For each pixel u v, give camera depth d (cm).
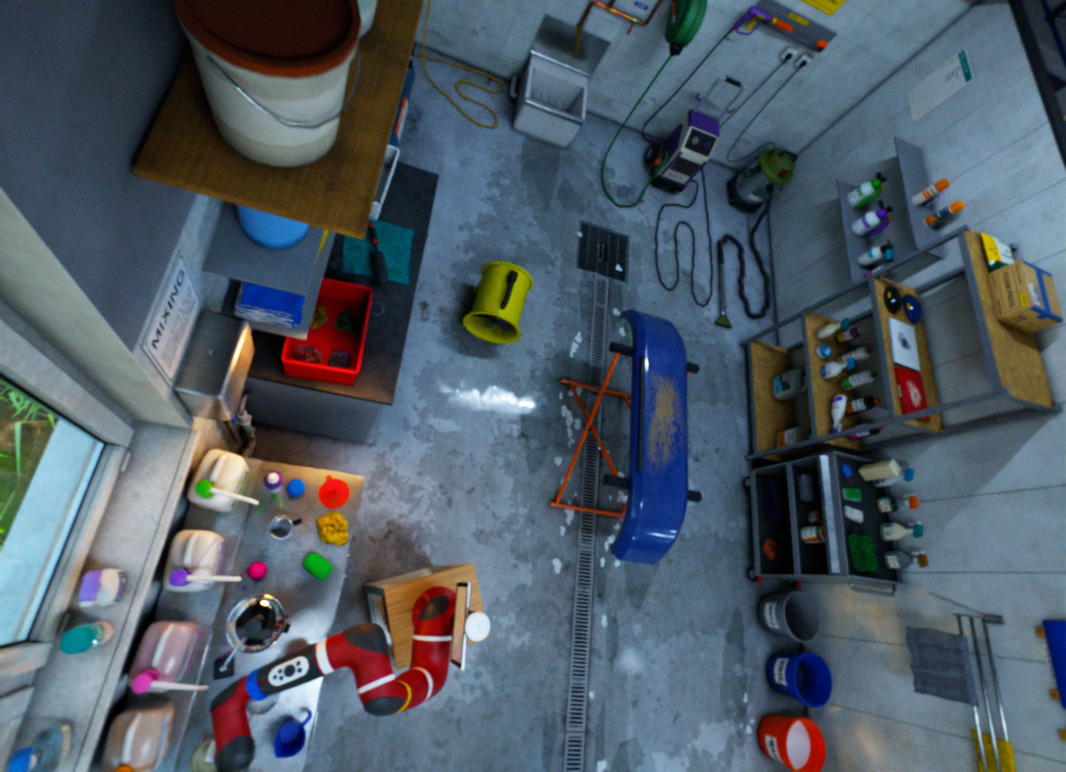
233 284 193.8
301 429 312.0
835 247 440.2
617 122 494.9
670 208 483.7
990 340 279.0
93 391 145.7
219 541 193.5
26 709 149.4
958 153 360.0
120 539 168.4
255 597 189.5
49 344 119.7
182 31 109.1
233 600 205.9
